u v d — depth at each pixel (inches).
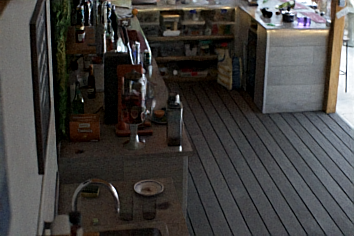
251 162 225.14
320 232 180.53
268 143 241.68
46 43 100.04
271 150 235.48
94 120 142.71
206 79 313.45
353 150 237.06
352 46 387.79
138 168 140.33
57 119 133.23
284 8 289.38
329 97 272.26
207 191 203.59
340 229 182.24
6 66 52.11
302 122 263.73
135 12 273.90
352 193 203.78
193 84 308.17
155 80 187.70
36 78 77.88
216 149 235.34
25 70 69.36
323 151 235.63
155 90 178.96
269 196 201.26
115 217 114.34
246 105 281.53
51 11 125.91
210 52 316.07
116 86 151.26
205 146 237.66
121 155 137.17
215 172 216.86
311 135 250.27
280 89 270.47
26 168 66.52
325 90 274.50
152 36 302.57
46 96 96.80
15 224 54.03
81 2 226.73
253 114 271.02
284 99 272.48
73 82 184.25
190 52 307.84
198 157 228.16
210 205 194.88
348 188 207.13
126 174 140.23
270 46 262.97
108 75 149.86
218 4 304.15
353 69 341.75
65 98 148.46
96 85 179.50
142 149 140.26
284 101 272.80
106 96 151.51
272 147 238.14
